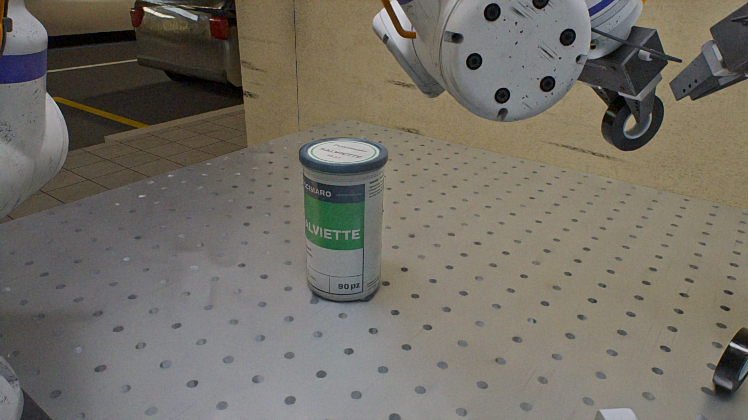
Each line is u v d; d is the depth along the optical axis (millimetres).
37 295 717
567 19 320
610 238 909
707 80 520
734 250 879
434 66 361
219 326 664
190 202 1006
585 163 1350
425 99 1570
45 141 552
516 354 628
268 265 802
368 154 669
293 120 1940
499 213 992
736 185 1166
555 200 1054
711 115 1149
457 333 662
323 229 673
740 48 470
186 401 549
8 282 744
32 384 566
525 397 565
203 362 604
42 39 493
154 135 3876
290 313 692
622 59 518
